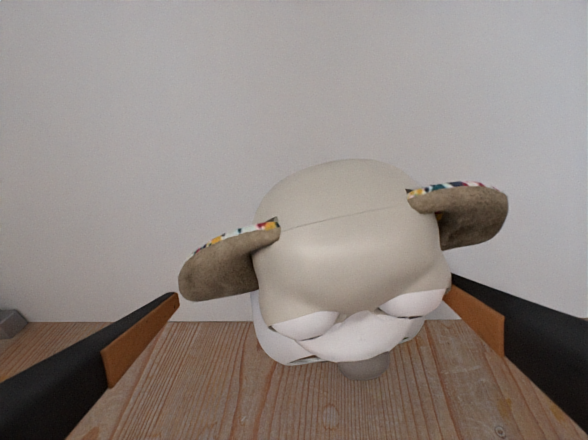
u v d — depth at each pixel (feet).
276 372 1.294
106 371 0.243
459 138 0.955
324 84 0.932
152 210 1.282
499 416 1.009
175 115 1.052
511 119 0.906
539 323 0.205
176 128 1.076
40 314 1.817
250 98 0.986
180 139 1.096
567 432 0.938
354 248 0.255
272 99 0.977
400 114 0.944
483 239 0.417
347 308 0.275
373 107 0.945
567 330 0.193
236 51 0.920
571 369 0.168
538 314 0.218
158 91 1.017
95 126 1.118
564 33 0.783
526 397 1.042
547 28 0.783
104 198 1.287
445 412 1.049
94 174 1.230
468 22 0.801
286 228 0.270
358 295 0.263
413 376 1.175
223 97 0.996
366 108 0.950
